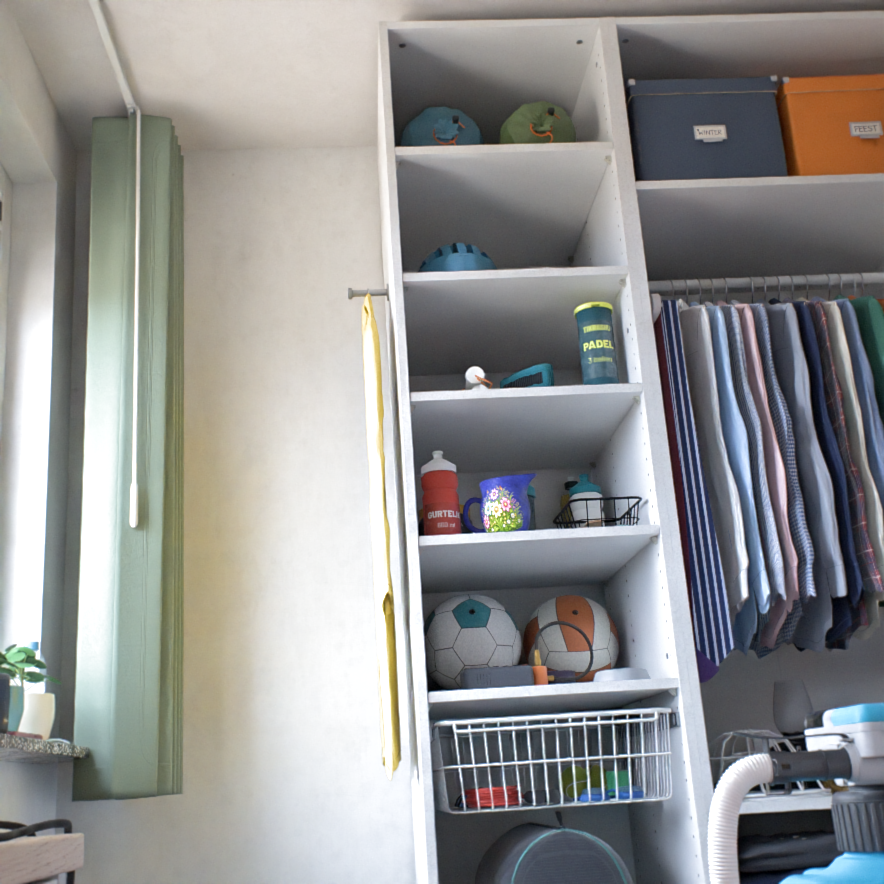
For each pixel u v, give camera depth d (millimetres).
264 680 2642
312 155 3049
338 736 2615
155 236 2687
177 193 2819
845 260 2828
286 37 2611
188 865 2517
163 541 2511
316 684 2646
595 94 2590
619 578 2560
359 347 2897
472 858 2532
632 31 2553
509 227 2748
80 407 2806
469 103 2776
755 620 2268
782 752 1145
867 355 2465
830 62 2720
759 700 2672
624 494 2476
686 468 2272
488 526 2253
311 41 2630
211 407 2827
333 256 2967
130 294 2628
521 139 2498
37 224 2746
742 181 2433
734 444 2337
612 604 2644
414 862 2547
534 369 2384
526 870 2027
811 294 2989
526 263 2944
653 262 2763
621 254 2408
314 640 2675
